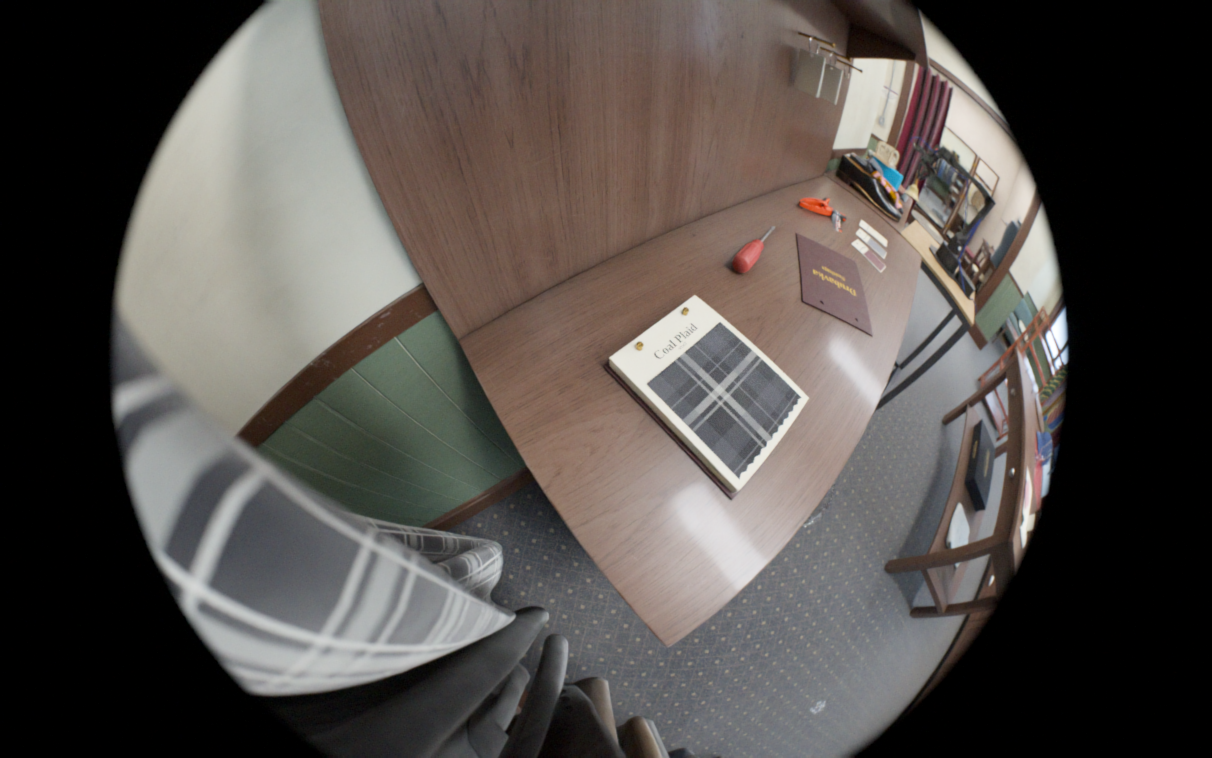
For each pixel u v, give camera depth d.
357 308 0.301
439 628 0.070
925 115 0.802
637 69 0.240
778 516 0.263
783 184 0.613
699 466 0.301
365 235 0.251
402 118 0.169
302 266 0.217
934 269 0.565
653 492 0.293
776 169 0.544
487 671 0.124
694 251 0.475
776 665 0.615
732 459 0.283
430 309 0.370
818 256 0.471
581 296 0.431
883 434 1.094
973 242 1.575
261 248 0.165
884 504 0.902
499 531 1.047
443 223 0.274
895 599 0.585
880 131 1.413
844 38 0.237
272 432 0.286
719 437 0.297
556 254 0.402
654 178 0.392
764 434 0.293
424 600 0.063
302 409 0.316
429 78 0.154
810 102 0.406
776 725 0.377
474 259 0.331
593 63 0.215
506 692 0.171
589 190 0.351
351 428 0.410
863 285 0.437
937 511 0.753
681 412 0.314
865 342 0.369
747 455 0.284
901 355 1.328
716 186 0.480
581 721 0.116
